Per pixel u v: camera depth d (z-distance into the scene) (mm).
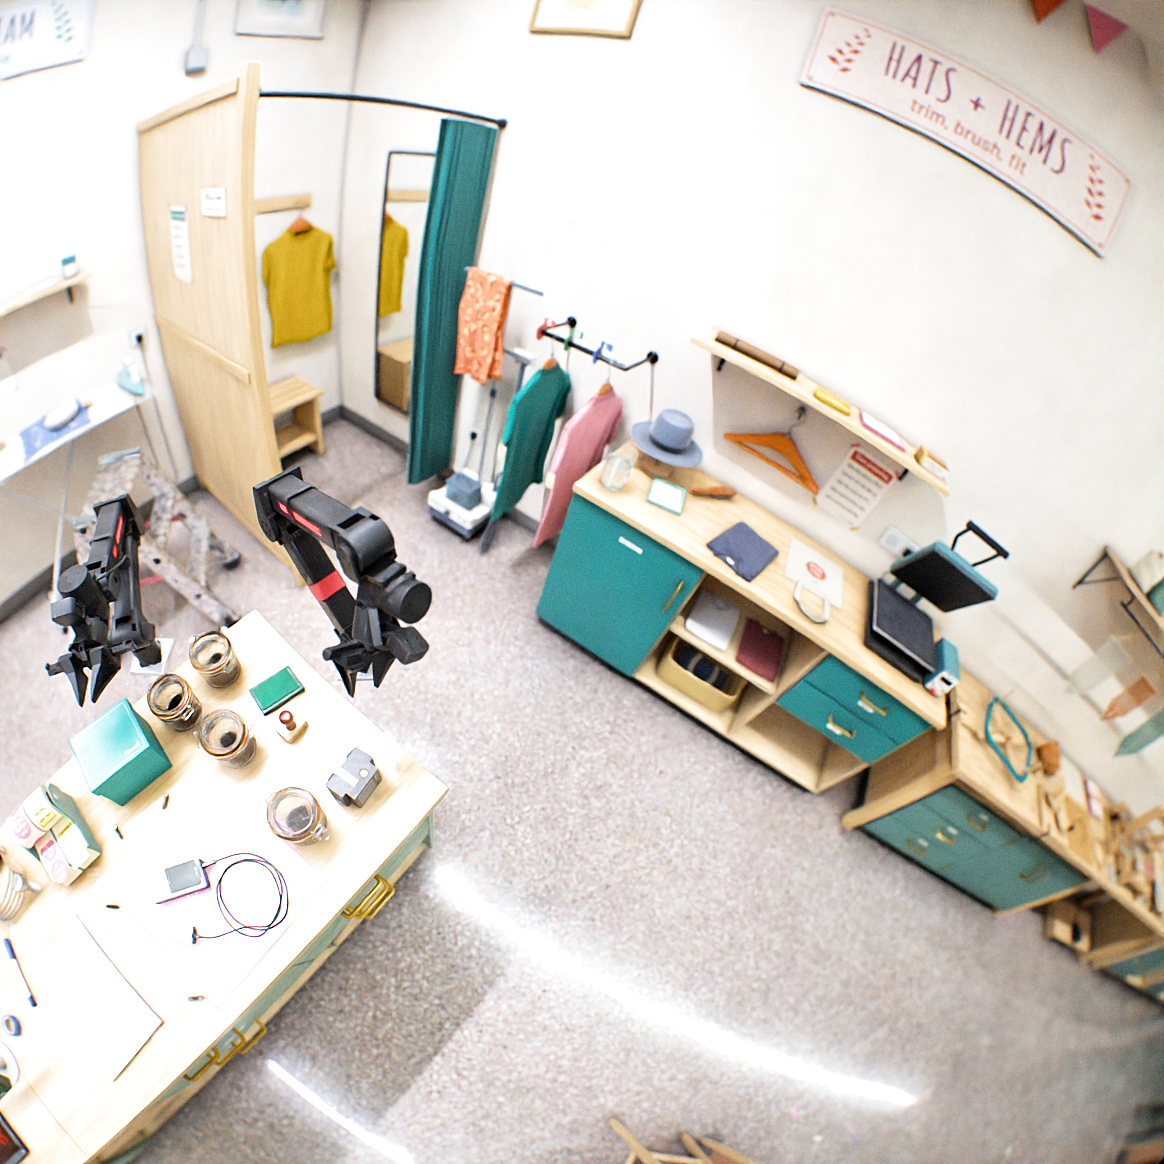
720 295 1419
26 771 1080
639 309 1614
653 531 1523
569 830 1621
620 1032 1128
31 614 1495
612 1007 1191
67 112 545
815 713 1560
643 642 1873
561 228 1558
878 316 1154
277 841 650
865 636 1395
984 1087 753
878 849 1732
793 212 1107
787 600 1447
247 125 686
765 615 1950
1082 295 660
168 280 1289
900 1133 706
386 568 614
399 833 720
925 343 1105
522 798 1671
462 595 2256
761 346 1448
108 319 1326
